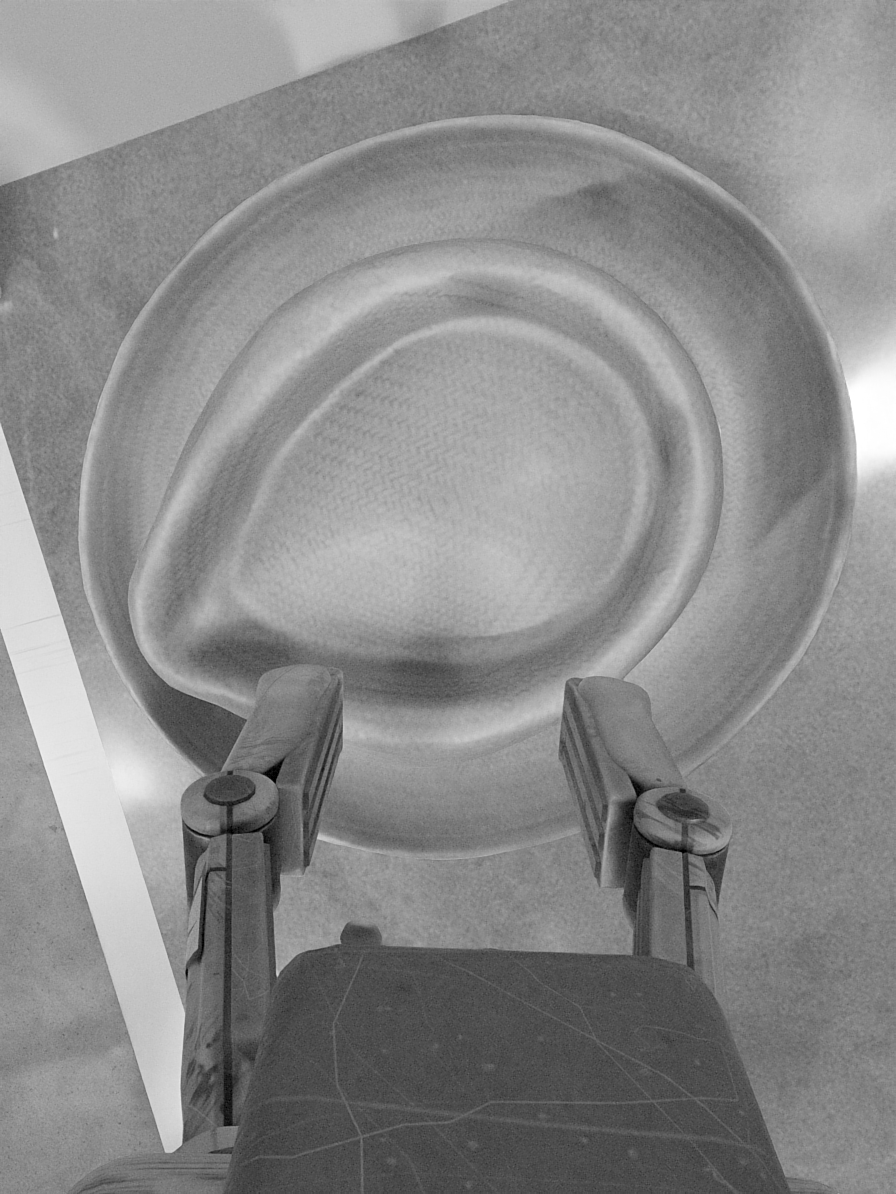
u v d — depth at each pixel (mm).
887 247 314
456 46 324
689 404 231
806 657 336
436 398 241
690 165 319
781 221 318
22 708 1190
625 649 235
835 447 308
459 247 230
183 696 361
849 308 318
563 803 349
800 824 345
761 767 344
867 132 310
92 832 390
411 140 315
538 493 236
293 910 379
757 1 310
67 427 363
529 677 242
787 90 312
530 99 323
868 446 324
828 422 308
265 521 258
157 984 395
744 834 349
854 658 334
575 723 137
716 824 108
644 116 319
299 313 232
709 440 233
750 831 348
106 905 393
